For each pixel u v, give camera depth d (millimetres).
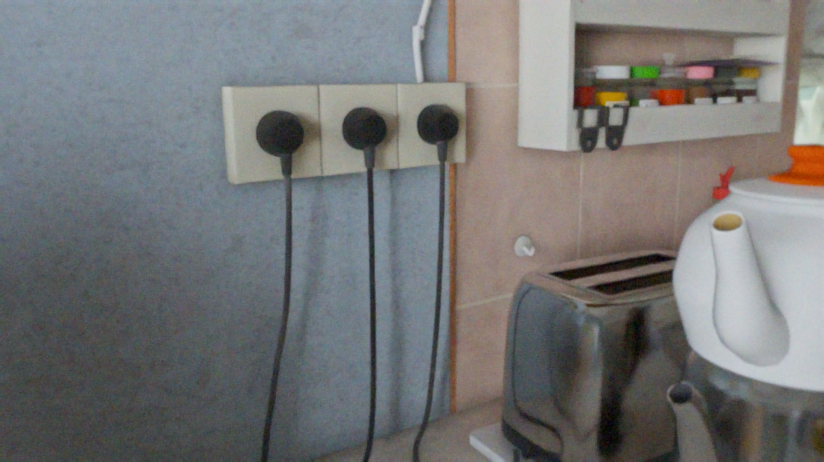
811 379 367
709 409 391
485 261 798
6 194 522
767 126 933
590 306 601
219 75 596
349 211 689
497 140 777
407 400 770
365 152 642
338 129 640
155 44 563
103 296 574
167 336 610
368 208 655
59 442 574
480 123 760
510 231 811
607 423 604
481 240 789
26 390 553
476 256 789
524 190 812
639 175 921
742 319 344
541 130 757
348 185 684
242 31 600
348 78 664
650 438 624
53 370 562
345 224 689
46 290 549
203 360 632
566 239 865
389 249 723
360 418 739
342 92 636
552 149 748
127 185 570
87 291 567
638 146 910
